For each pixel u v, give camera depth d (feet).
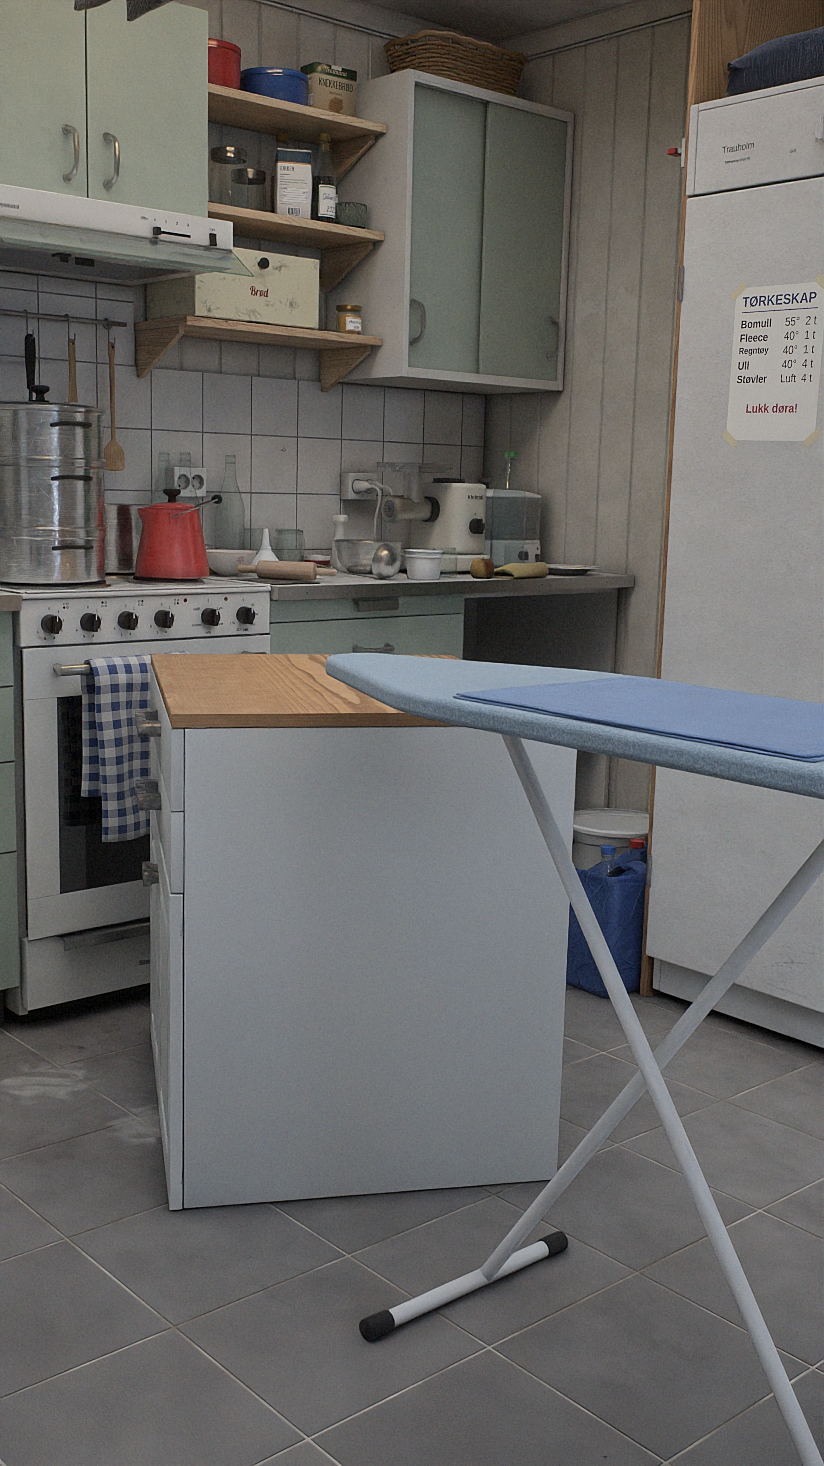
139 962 10.294
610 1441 5.759
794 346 9.287
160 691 8.124
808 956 9.631
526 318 13.102
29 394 10.974
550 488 13.755
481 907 7.556
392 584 11.223
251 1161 7.520
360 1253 7.118
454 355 12.690
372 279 12.405
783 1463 5.655
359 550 12.077
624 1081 9.277
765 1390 6.113
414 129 12.054
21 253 10.071
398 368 12.259
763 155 9.332
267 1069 7.454
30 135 9.764
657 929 10.591
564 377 13.495
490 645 14.455
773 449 9.477
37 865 9.625
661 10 12.233
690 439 9.969
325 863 7.335
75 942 9.806
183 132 10.505
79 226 9.693
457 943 7.561
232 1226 7.344
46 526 9.568
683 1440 5.777
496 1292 6.805
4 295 10.928
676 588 10.176
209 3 11.733
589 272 13.154
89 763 9.658
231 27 11.894
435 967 7.557
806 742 4.733
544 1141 7.863
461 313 12.674
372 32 12.779
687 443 9.991
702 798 10.173
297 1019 7.443
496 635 14.378
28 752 9.465
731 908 10.071
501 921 7.593
